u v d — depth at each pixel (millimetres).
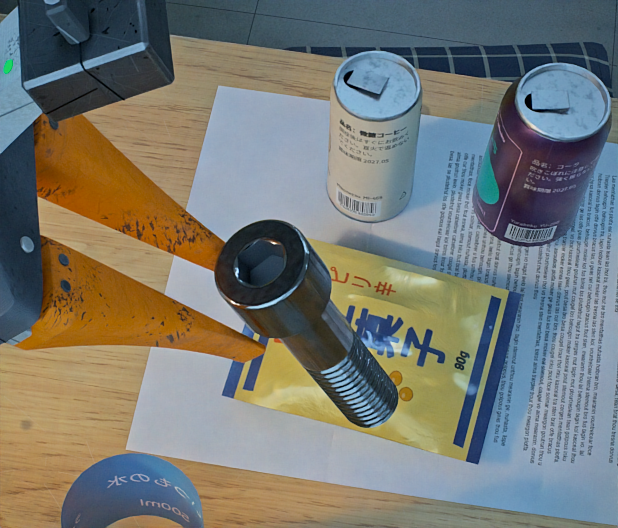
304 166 1038
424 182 1033
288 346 678
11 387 950
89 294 565
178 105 1064
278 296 630
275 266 655
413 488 919
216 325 631
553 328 977
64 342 573
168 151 1044
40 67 487
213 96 1068
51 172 595
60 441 931
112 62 482
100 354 963
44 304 549
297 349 677
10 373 955
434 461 929
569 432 940
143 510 849
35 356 961
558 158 920
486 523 909
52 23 494
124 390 950
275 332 648
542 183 940
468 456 920
